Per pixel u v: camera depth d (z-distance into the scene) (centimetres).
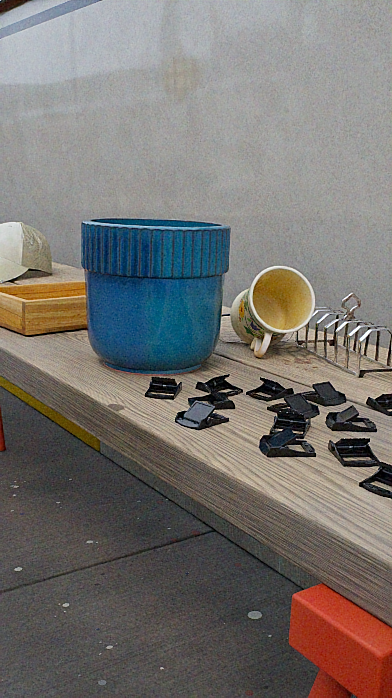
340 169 149.8
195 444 65.0
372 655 44.4
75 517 193.9
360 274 155.5
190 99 178.6
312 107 150.9
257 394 80.1
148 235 80.8
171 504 203.9
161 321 83.6
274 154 162.1
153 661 137.2
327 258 160.5
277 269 97.0
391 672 44.9
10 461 230.1
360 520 51.4
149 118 192.8
